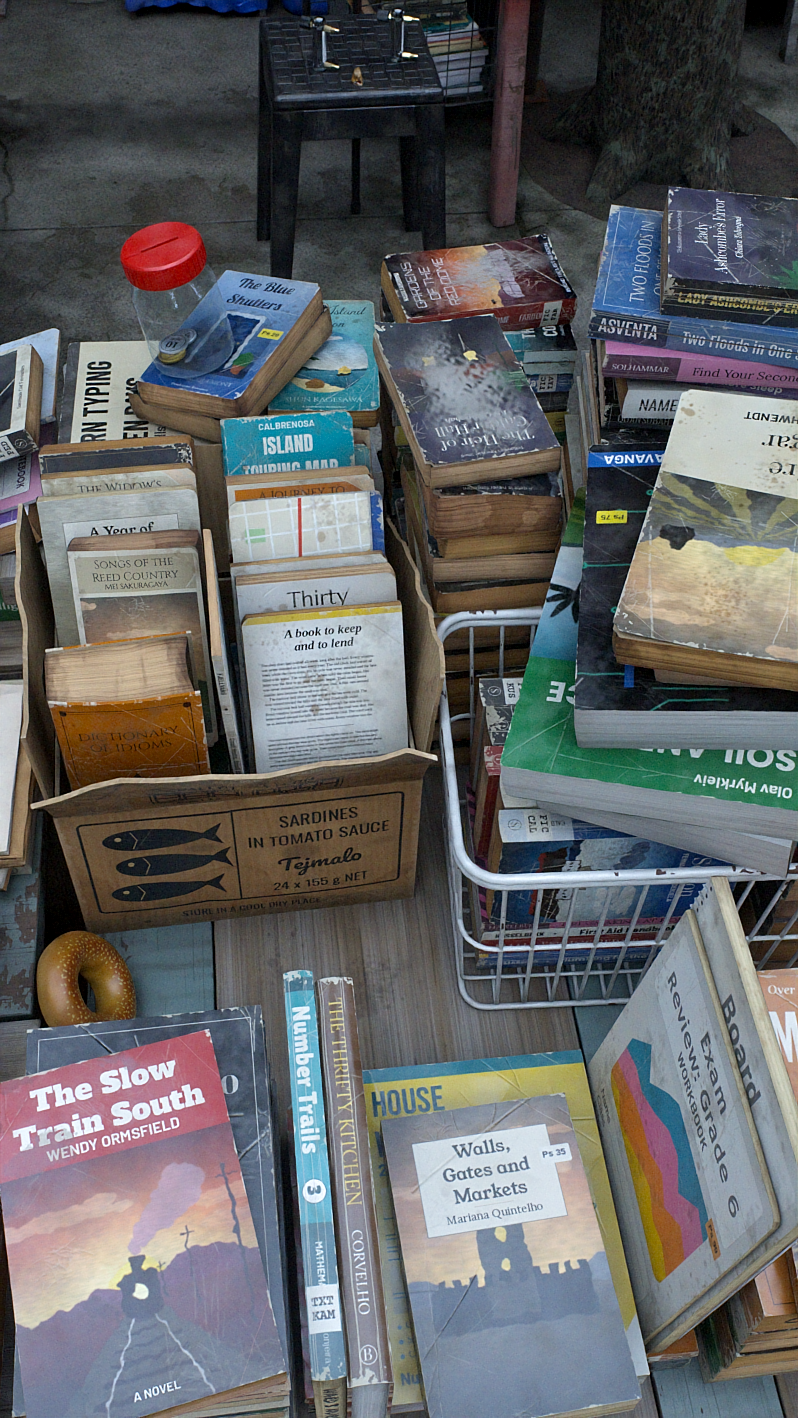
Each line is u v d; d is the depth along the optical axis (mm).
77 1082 823
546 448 1033
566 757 934
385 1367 755
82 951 1091
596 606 949
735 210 1098
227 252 2810
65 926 1527
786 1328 854
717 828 927
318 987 899
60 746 1007
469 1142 963
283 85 2326
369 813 1099
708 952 842
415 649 1095
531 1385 865
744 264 1050
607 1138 998
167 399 1174
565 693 965
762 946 1117
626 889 1068
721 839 937
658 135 2900
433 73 2370
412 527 1205
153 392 1174
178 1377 723
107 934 1188
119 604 1071
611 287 1085
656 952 1162
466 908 1215
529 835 1004
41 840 1177
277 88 2322
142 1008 1145
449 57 2760
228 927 1196
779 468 927
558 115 3196
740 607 863
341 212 2916
